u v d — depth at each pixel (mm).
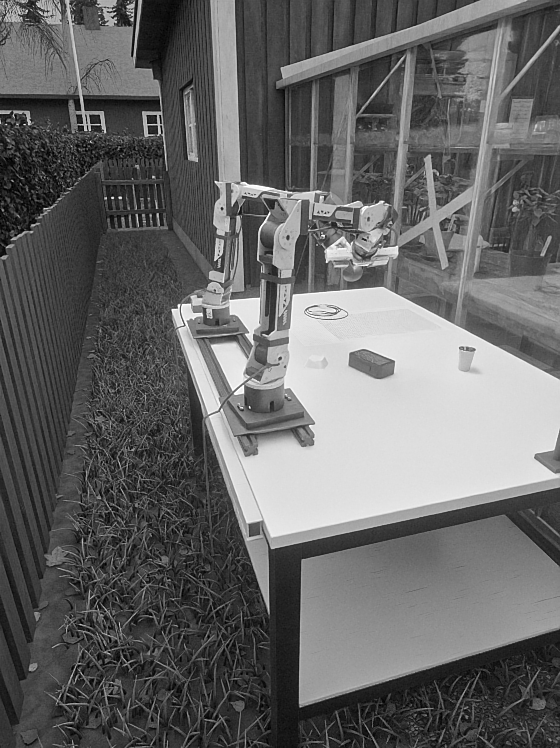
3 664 1157
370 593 1345
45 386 2075
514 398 1319
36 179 6177
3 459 1352
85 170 13479
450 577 1392
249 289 4314
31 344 1892
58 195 8306
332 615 1283
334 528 894
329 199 1406
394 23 3816
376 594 1341
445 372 1472
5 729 1119
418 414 1246
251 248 4174
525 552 1474
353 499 950
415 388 1378
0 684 1154
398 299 2163
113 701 1323
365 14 3721
